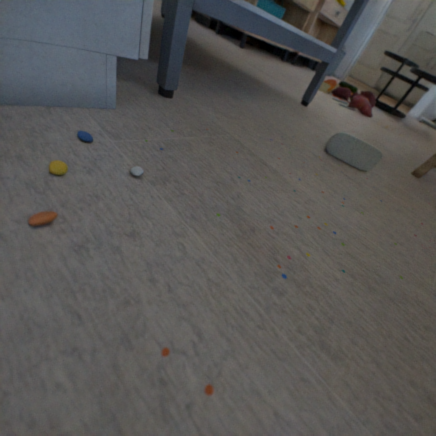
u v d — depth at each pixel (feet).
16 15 0.972
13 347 0.541
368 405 0.726
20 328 0.570
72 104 1.344
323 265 1.123
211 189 1.257
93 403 0.521
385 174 2.556
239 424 0.583
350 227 1.477
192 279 0.821
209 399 0.597
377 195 2.030
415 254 1.507
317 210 1.492
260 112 2.664
